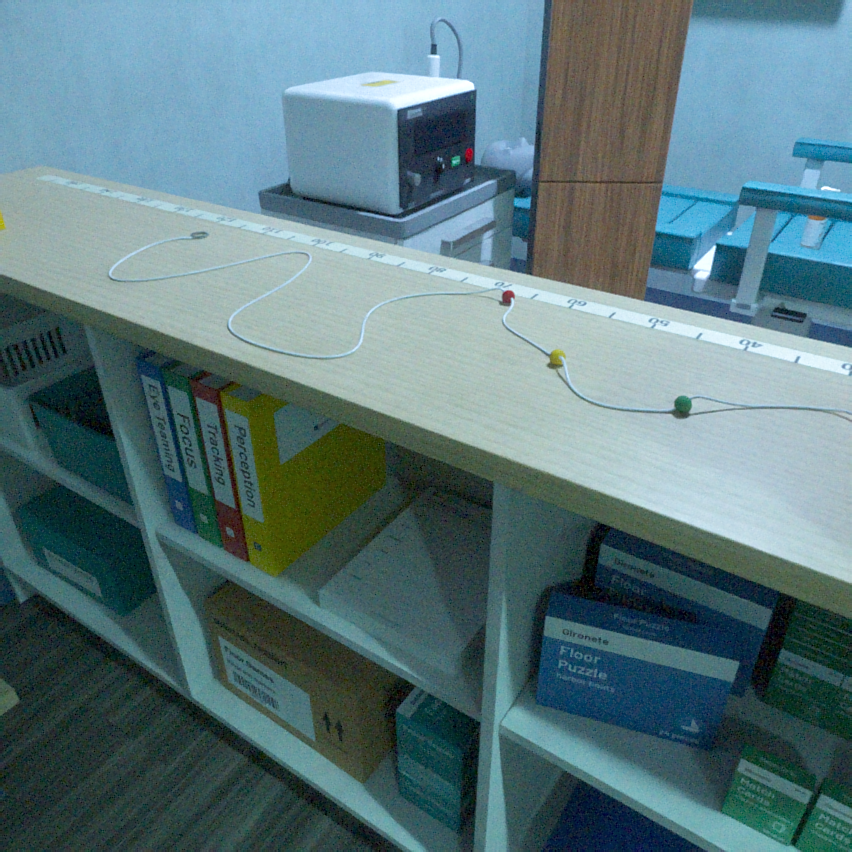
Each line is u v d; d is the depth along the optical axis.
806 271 1.998
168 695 1.511
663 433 0.645
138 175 1.680
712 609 0.856
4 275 0.975
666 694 0.810
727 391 0.706
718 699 0.789
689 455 0.617
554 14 1.614
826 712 0.842
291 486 1.038
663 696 0.813
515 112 3.002
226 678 1.359
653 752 0.835
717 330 0.819
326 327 0.832
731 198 2.460
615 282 1.935
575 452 0.621
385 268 0.986
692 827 0.763
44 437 1.349
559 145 1.759
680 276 2.976
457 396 0.701
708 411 0.675
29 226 1.149
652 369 0.744
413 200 1.642
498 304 0.883
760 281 2.035
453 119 1.675
